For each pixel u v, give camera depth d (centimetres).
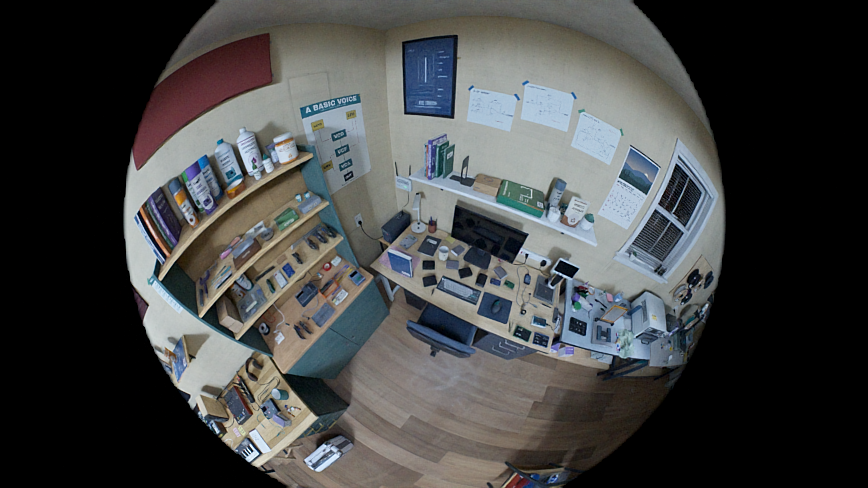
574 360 97.0
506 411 87.5
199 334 28.4
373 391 109.2
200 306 27.0
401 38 80.8
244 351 59.7
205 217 31.8
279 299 88.4
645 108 29.4
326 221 101.0
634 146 46.0
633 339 52.7
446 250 142.4
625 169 56.1
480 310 107.7
